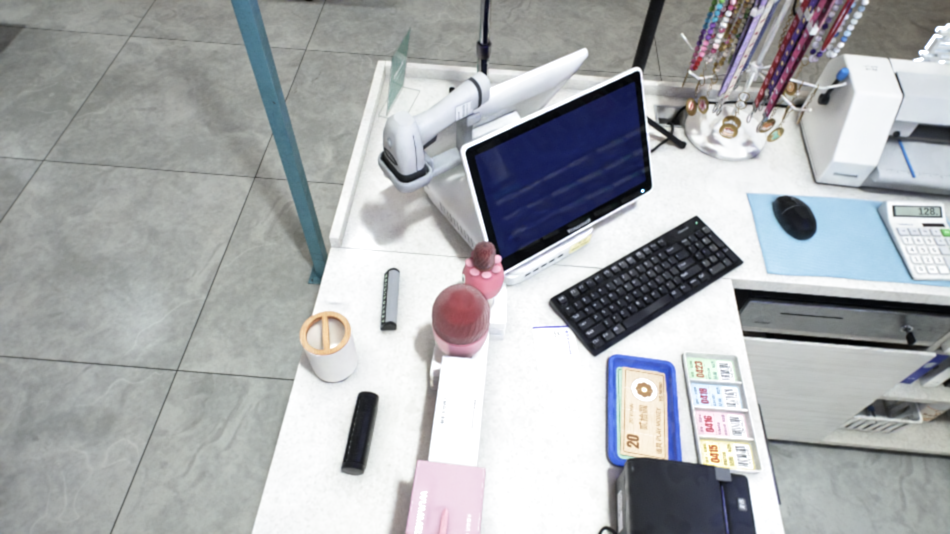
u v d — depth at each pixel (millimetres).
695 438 928
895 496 1684
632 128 1049
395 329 1021
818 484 1696
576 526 853
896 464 1736
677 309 1069
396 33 2880
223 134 2444
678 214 1199
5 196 2221
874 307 1277
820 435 1634
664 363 986
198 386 1812
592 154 1022
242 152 2388
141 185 2272
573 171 1012
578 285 1068
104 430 1727
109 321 1932
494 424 936
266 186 2287
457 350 862
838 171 1215
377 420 935
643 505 778
